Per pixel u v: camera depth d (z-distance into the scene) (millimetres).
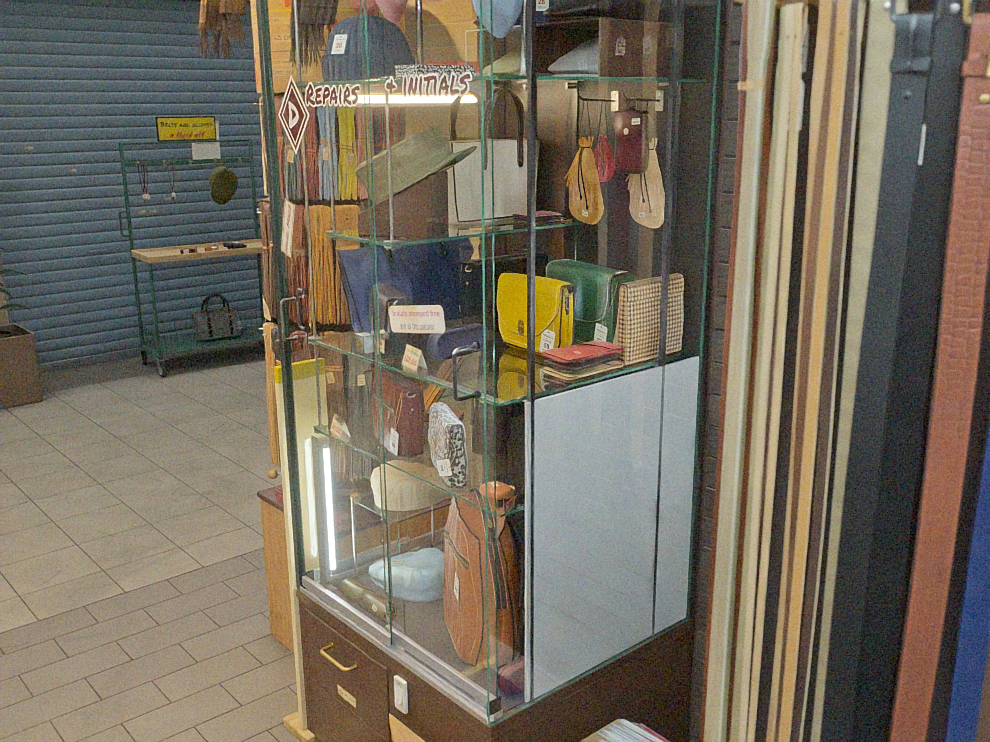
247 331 6975
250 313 7455
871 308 865
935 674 935
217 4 2317
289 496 2548
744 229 978
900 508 916
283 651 3183
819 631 1011
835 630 957
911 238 854
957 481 882
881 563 936
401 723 2226
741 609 1054
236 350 7085
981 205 812
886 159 830
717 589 1101
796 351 980
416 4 2047
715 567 1105
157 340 6324
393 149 2074
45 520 4204
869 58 842
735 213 1031
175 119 6451
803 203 946
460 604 2173
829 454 920
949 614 954
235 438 5218
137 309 6573
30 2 6047
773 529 1049
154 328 6980
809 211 915
